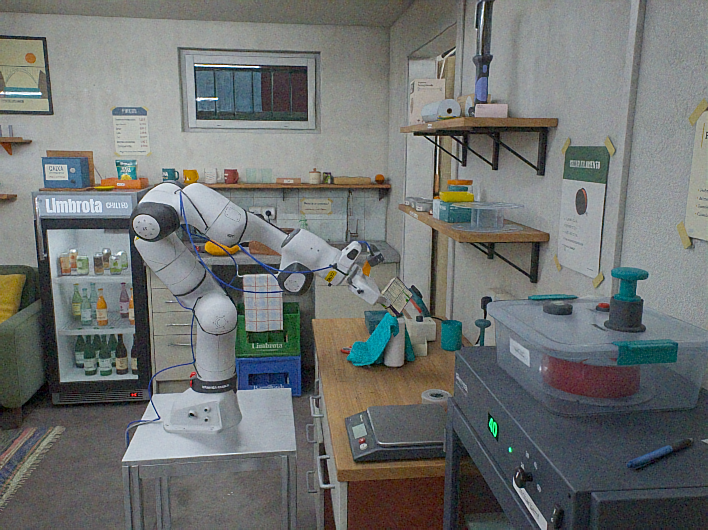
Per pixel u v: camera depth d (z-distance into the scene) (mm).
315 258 1602
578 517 720
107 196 3457
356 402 1710
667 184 1158
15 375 3326
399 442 1386
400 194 3750
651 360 879
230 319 1672
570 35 1534
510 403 953
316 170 4145
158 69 3914
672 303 1148
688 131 1098
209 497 2771
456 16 2465
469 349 1205
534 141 1754
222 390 1767
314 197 4169
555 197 1624
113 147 3971
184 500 2749
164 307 3642
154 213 1533
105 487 2853
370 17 3737
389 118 4095
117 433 3377
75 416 3586
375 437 1420
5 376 3314
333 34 3994
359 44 4024
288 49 3980
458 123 1621
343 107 4088
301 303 4308
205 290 1767
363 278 1665
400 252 3702
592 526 712
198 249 3736
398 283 1700
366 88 4081
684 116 1109
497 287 2039
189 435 1738
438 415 1526
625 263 1300
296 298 4297
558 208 1608
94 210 3463
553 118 1599
